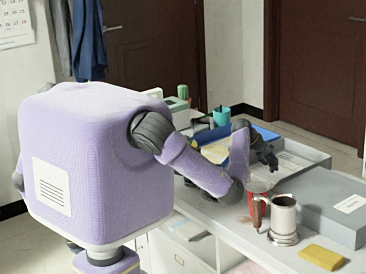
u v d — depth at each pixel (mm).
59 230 1811
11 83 3373
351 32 4059
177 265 2279
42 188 1809
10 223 3557
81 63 3359
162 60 4407
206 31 4596
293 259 1705
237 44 4842
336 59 4235
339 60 4216
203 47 4604
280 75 4756
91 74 3346
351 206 1825
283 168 2238
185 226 2305
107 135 1615
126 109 1680
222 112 2649
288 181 1998
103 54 3373
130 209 1747
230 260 2051
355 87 4167
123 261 1982
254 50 4780
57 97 1789
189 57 4567
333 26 4173
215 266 2076
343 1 4040
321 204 1845
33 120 1754
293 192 1925
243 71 4968
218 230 1916
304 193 1916
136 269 2017
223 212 1970
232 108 5010
